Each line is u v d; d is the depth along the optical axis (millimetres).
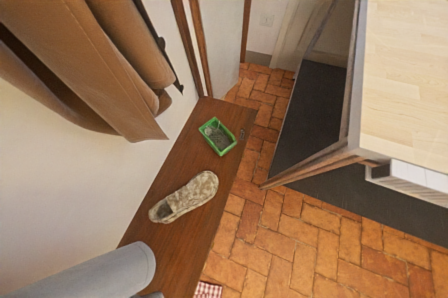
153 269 236
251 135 1204
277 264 861
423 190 205
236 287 827
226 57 1011
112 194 432
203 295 804
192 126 712
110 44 138
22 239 266
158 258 506
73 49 130
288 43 1248
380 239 889
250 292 816
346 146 259
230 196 1022
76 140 297
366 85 260
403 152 209
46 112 242
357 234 904
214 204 568
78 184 329
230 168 622
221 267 866
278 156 882
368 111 239
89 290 163
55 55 135
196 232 532
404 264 838
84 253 405
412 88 253
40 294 139
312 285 819
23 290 141
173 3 405
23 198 249
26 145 232
